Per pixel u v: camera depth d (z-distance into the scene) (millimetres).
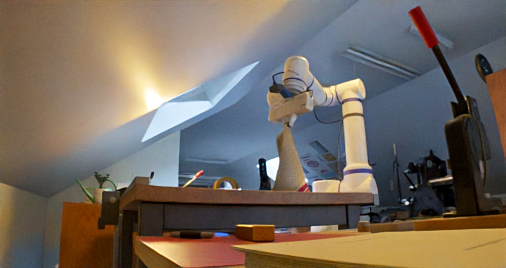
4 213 1624
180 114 3387
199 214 642
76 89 1100
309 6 1785
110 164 3276
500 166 3877
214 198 634
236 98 4047
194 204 643
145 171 3523
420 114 4031
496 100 1863
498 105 1848
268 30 1833
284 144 1043
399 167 5174
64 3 636
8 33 608
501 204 392
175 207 622
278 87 1084
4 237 1642
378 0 2283
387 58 3140
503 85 1825
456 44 2736
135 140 2817
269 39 2055
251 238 400
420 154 4636
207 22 1235
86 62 960
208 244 356
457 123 398
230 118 5133
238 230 466
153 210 593
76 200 3077
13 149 1230
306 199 740
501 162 3816
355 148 1576
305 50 3076
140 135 2731
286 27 1985
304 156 6539
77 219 1404
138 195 564
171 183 3631
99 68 1060
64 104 1154
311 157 6430
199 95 3557
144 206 587
